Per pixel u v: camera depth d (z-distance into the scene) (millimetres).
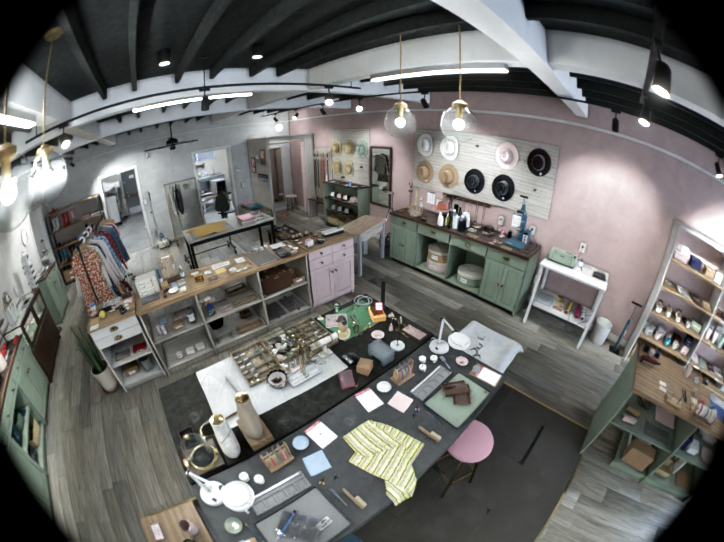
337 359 1809
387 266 4960
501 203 3750
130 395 2256
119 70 1153
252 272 2931
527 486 1575
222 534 760
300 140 7165
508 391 2495
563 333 3190
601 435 1779
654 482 974
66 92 929
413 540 1340
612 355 2680
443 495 1607
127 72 1270
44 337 2163
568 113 2566
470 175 3972
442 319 1782
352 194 6244
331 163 6443
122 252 3495
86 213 4391
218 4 737
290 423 1364
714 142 810
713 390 810
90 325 1916
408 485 1048
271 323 3360
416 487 1731
